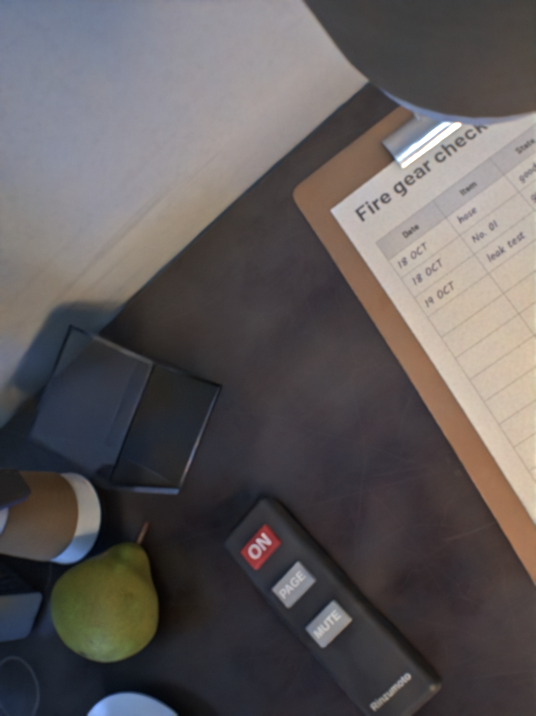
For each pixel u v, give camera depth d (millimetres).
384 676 328
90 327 501
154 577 429
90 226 418
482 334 358
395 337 383
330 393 398
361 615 342
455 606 336
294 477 397
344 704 351
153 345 471
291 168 448
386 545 362
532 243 354
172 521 432
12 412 535
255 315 436
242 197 472
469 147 384
